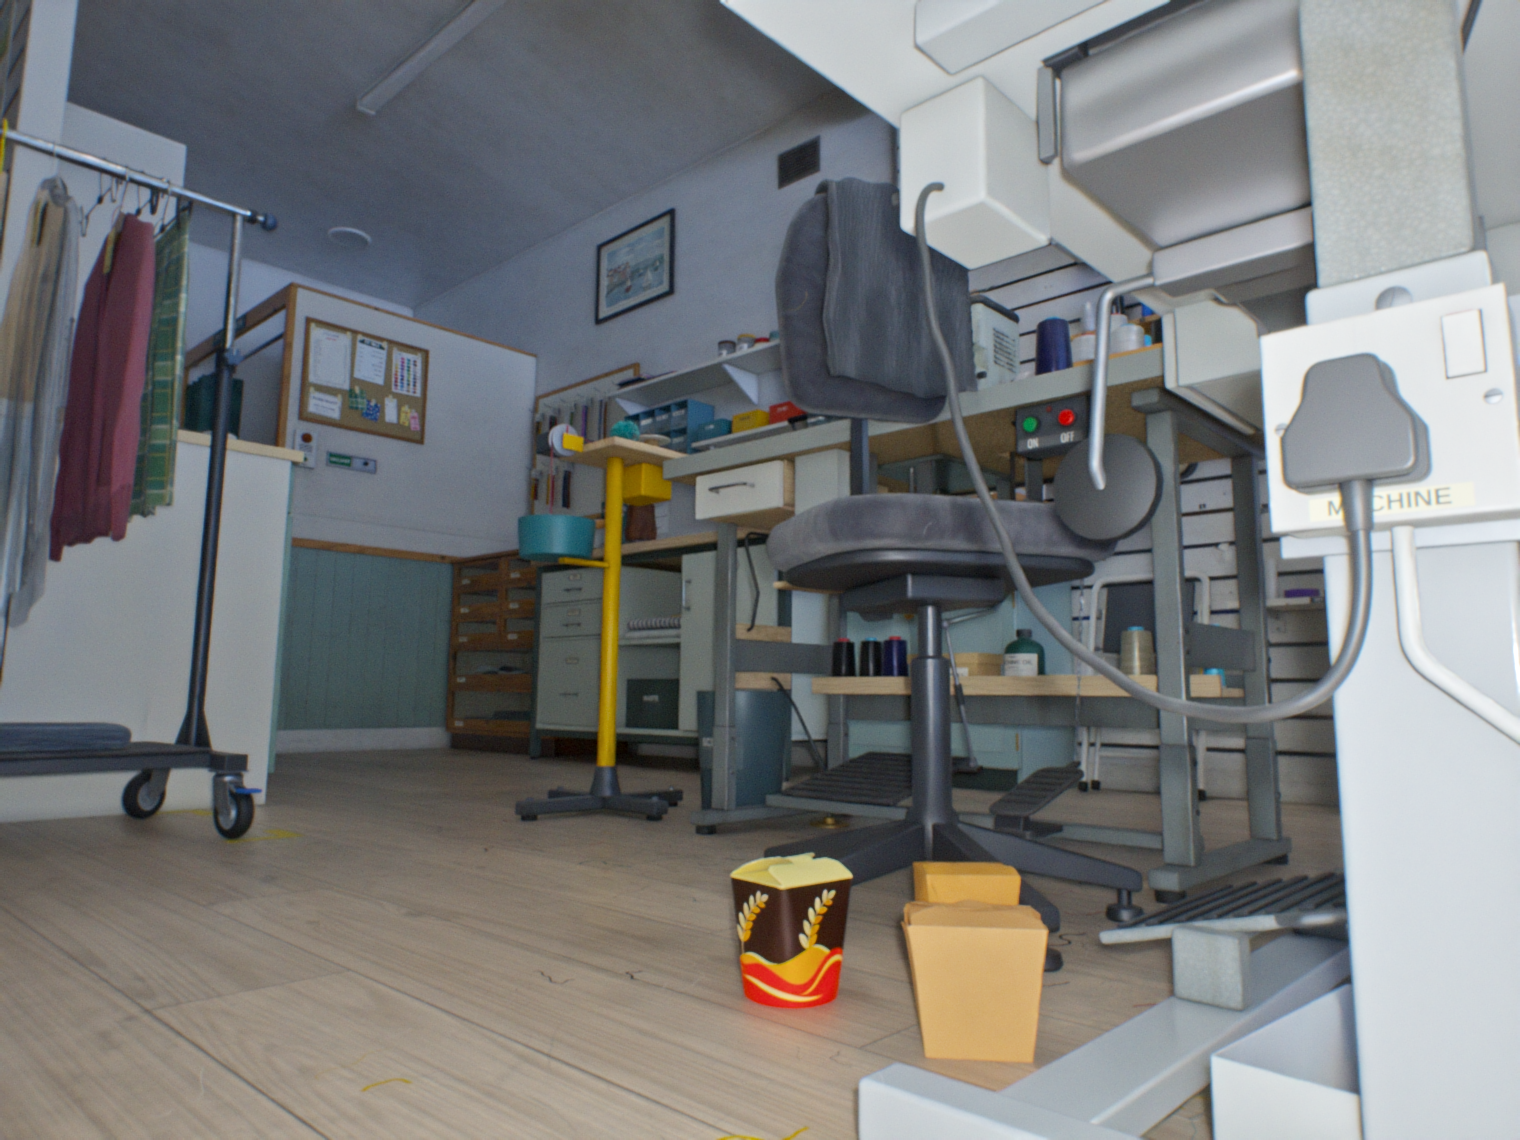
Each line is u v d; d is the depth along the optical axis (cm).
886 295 157.2
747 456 197.9
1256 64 59.8
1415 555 40.4
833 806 200.8
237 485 248.8
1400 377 39.4
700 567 361.5
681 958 107.1
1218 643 161.4
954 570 122.7
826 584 139.6
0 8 261.1
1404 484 38.7
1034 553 120.8
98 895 136.7
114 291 198.6
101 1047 78.9
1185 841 142.2
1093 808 255.8
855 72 70.7
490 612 481.4
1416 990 40.4
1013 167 72.7
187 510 240.0
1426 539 41.3
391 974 100.0
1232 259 76.4
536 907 131.7
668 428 452.2
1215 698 179.9
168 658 234.2
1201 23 62.5
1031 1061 77.5
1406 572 40.3
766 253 443.0
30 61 224.5
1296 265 76.5
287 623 449.2
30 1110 67.0
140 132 324.6
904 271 160.0
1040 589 309.4
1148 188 71.1
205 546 212.3
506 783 309.9
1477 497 37.2
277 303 473.5
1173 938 76.2
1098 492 84.7
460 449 521.4
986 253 77.9
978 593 127.3
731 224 461.1
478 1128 64.9
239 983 96.4
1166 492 149.7
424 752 462.7
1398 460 37.1
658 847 184.1
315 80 420.3
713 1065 76.3
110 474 187.6
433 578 503.4
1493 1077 38.5
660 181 500.2
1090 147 66.8
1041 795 163.7
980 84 70.6
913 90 72.8
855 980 99.4
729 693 208.6
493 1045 80.2
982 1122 52.3
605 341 518.5
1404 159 44.2
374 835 195.8
